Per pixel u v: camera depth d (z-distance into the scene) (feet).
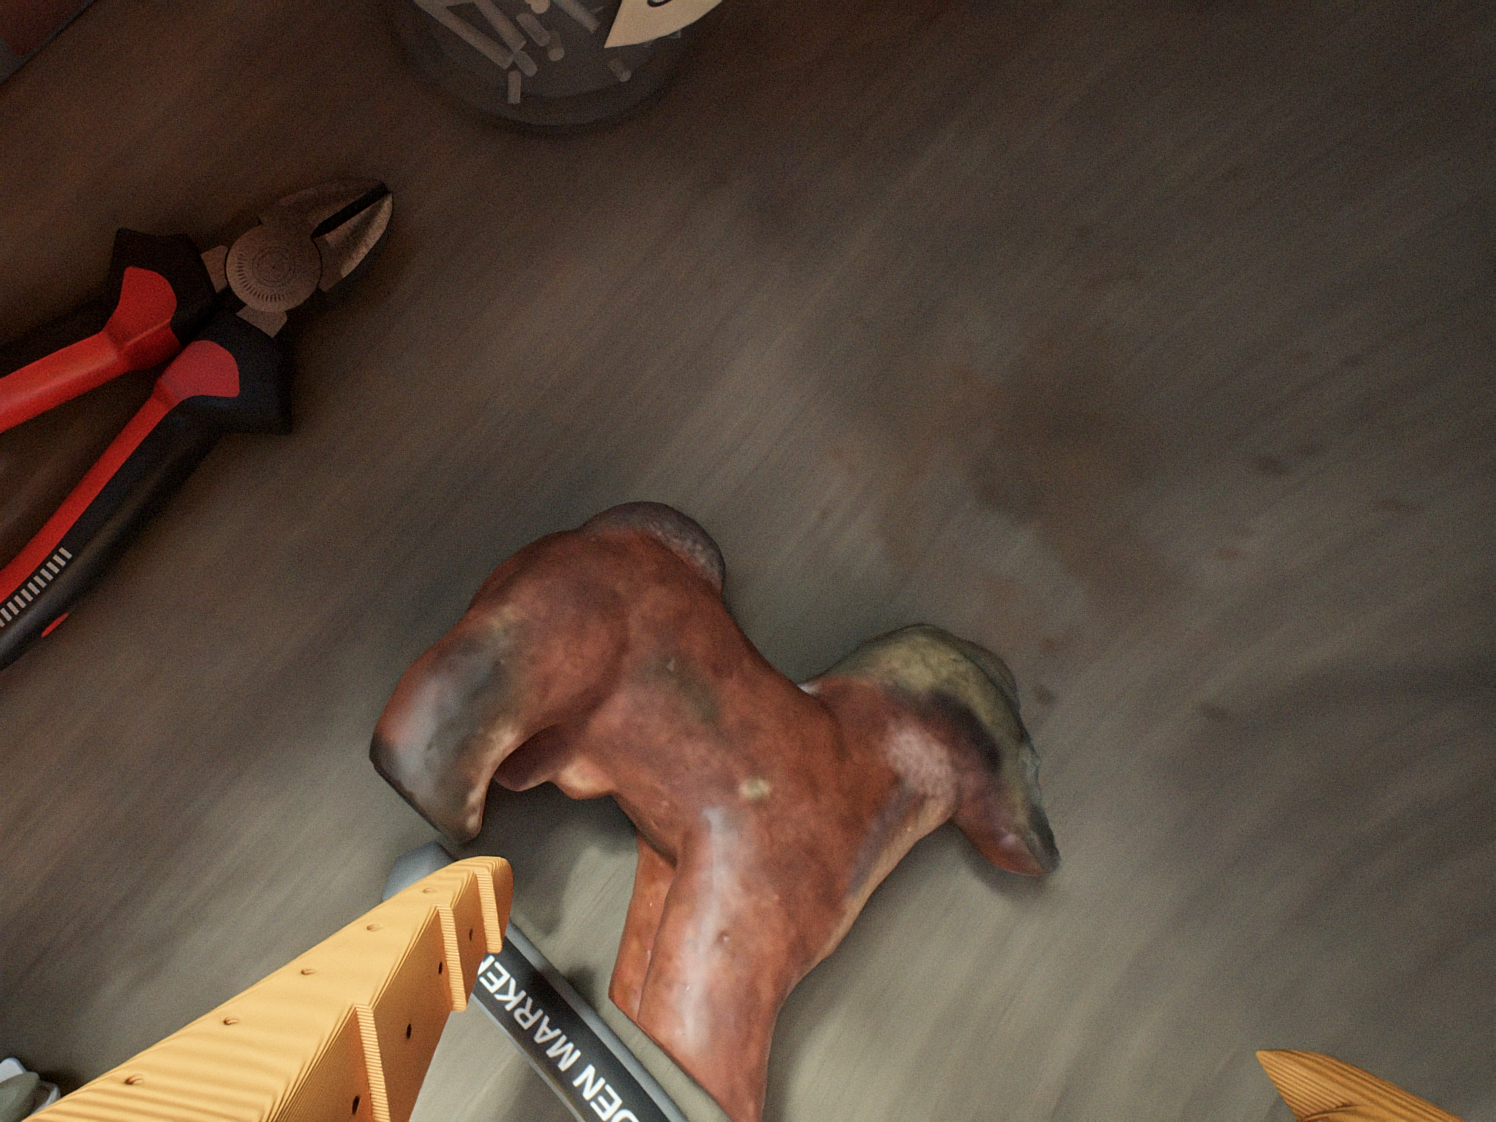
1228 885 0.527
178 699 0.522
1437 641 0.554
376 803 0.515
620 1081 0.449
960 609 0.548
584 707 0.415
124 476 0.492
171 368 0.501
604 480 0.555
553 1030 0.450
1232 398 0.578
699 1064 0.359
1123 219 0.599
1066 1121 0.503
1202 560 0.559
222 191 0.581
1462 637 0.555
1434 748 0.544
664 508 0.467
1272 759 0.540
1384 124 0.606
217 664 0.526
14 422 0.518
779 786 0.412
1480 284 0.589
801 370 0.573
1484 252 0.592
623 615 0.423
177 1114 0.206
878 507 0.558
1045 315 0.586
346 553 0.541
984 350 0.581
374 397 0.559
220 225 0.576
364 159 0.588
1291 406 0.577
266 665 0.527
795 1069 0.498
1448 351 0.583
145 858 0.505
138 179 0.580
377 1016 0.253
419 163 0.589
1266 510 0.565
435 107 0.597
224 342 0.504
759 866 0.394
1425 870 0.533
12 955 0.493
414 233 0.580
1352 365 0.582
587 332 0.572
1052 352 0.582
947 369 0.577
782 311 0.580
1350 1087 0.236
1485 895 0.533
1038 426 0.570
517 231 0.583
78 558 0.485
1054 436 0.569
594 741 0.431
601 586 0.426
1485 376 0.580
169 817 0.510
